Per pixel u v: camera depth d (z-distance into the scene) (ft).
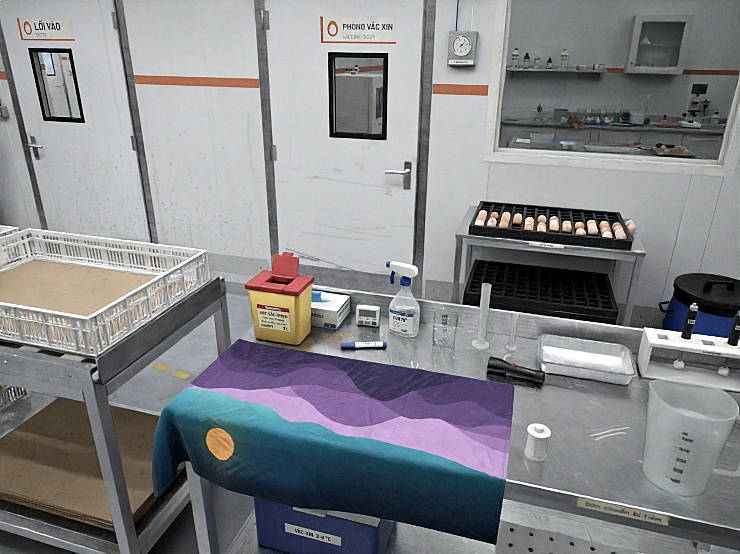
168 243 13.200
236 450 4.244
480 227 8.801
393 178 10.953
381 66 21.923
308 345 5.338
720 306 8.349
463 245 11.075
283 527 5.415
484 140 10.203
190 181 12.377
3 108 12.999
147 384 9.740
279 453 4.143
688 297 8.669
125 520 5.381
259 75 10.980
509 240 8.643
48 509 6.101
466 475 3.760
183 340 11.218
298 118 11.063
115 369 4.985
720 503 3.522
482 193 10.578
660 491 3.612
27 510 6.152
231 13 10.694
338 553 5.324
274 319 5.266
